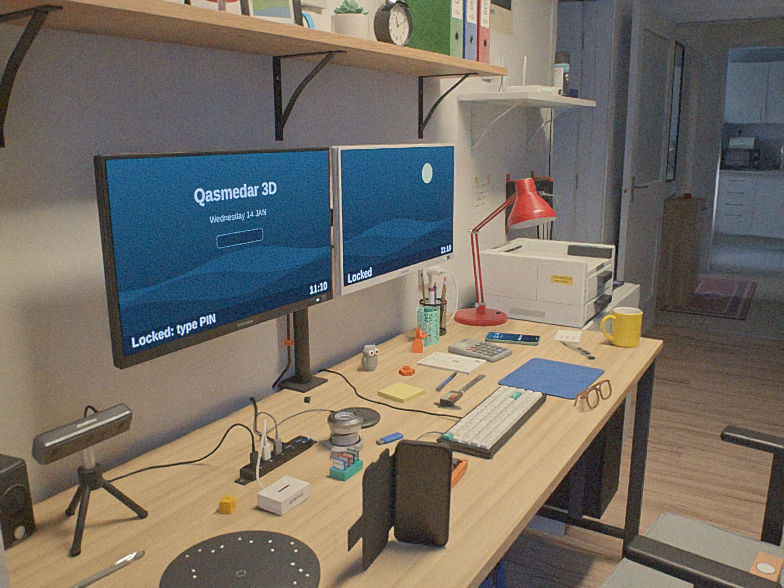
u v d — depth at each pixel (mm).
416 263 1781
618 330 1864
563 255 2396
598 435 1828
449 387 1584
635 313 1898
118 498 1015
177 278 1114
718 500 2477
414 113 1981
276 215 1301
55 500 1090
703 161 6434
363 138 1779
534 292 2177
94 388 1179
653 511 2414
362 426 1358
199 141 1315
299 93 1458
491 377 1647
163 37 1151
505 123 2543
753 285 6008
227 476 1172
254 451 1166
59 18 943
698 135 6413
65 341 1121
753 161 8000
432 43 1711
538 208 1845
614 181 3976
